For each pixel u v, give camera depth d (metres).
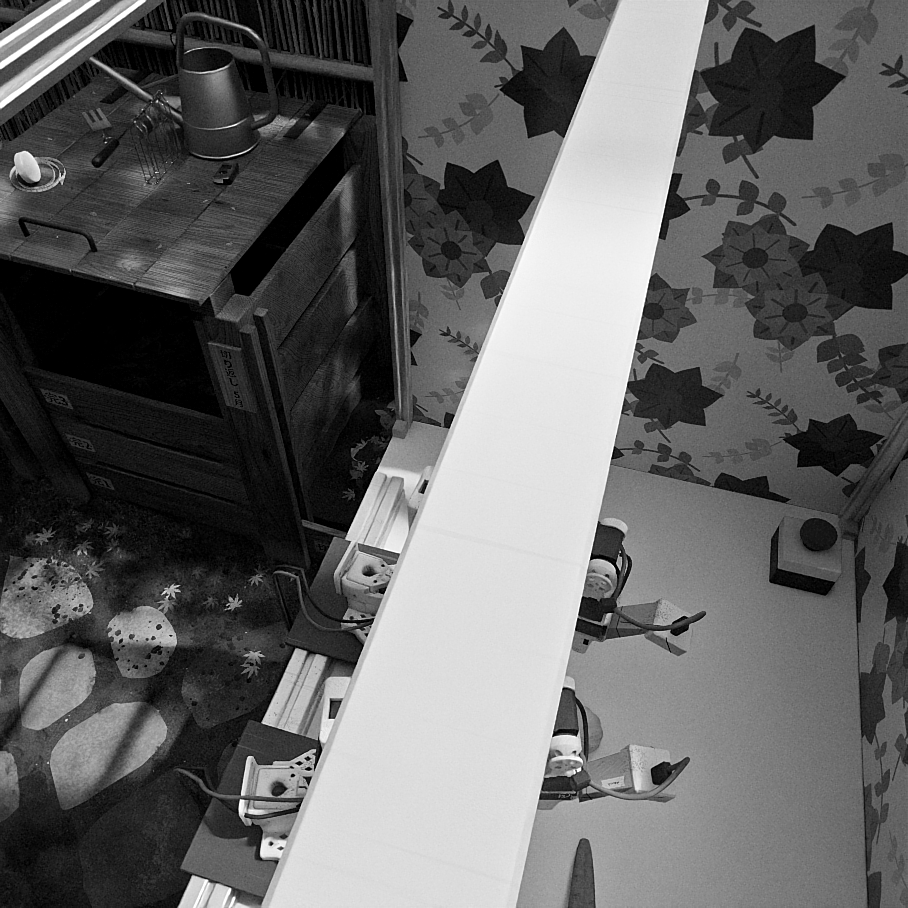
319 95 1.893
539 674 0.140
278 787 0.750
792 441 0.986
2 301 1.649
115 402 1.730
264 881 0.731
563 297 0.206
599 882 0.774
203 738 1.690
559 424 0.178
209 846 0.750
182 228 1.439
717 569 1.003
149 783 1.630
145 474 1.925
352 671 0.912
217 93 1.503
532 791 0.128
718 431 1.009
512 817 0.125
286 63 1.811
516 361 0.191
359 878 0.119
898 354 0.854
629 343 0.195
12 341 1.727
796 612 0.964
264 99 1.750
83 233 1.366
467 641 0.144
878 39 0.645
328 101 1.897
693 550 1.021
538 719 0.135
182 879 1.517
